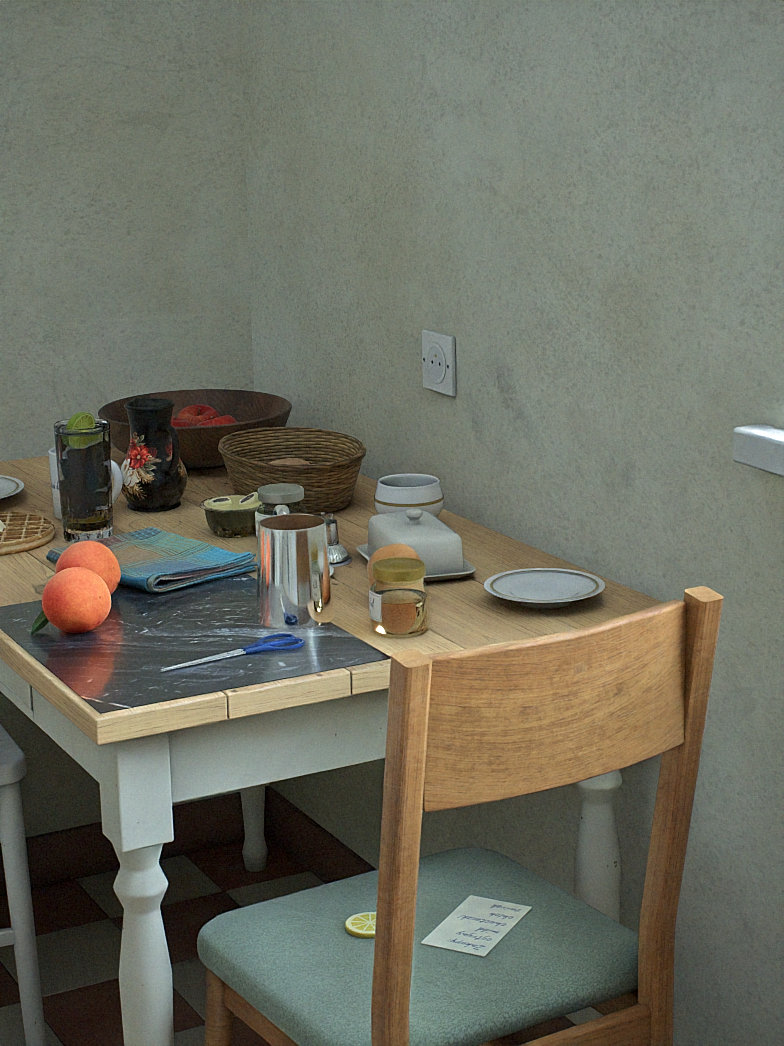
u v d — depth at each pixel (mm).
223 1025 2262
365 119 2932
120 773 2108
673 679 1985
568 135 2469
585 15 2403
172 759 2155
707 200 2242
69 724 2294
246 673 2159
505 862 2375
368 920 2207
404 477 2766
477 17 2620
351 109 2967
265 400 3226
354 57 2936
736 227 2203
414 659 1803
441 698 1837
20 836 2759
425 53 2752
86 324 3256
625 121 2360
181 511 2851
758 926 2344
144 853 2146
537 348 2600
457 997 2058
